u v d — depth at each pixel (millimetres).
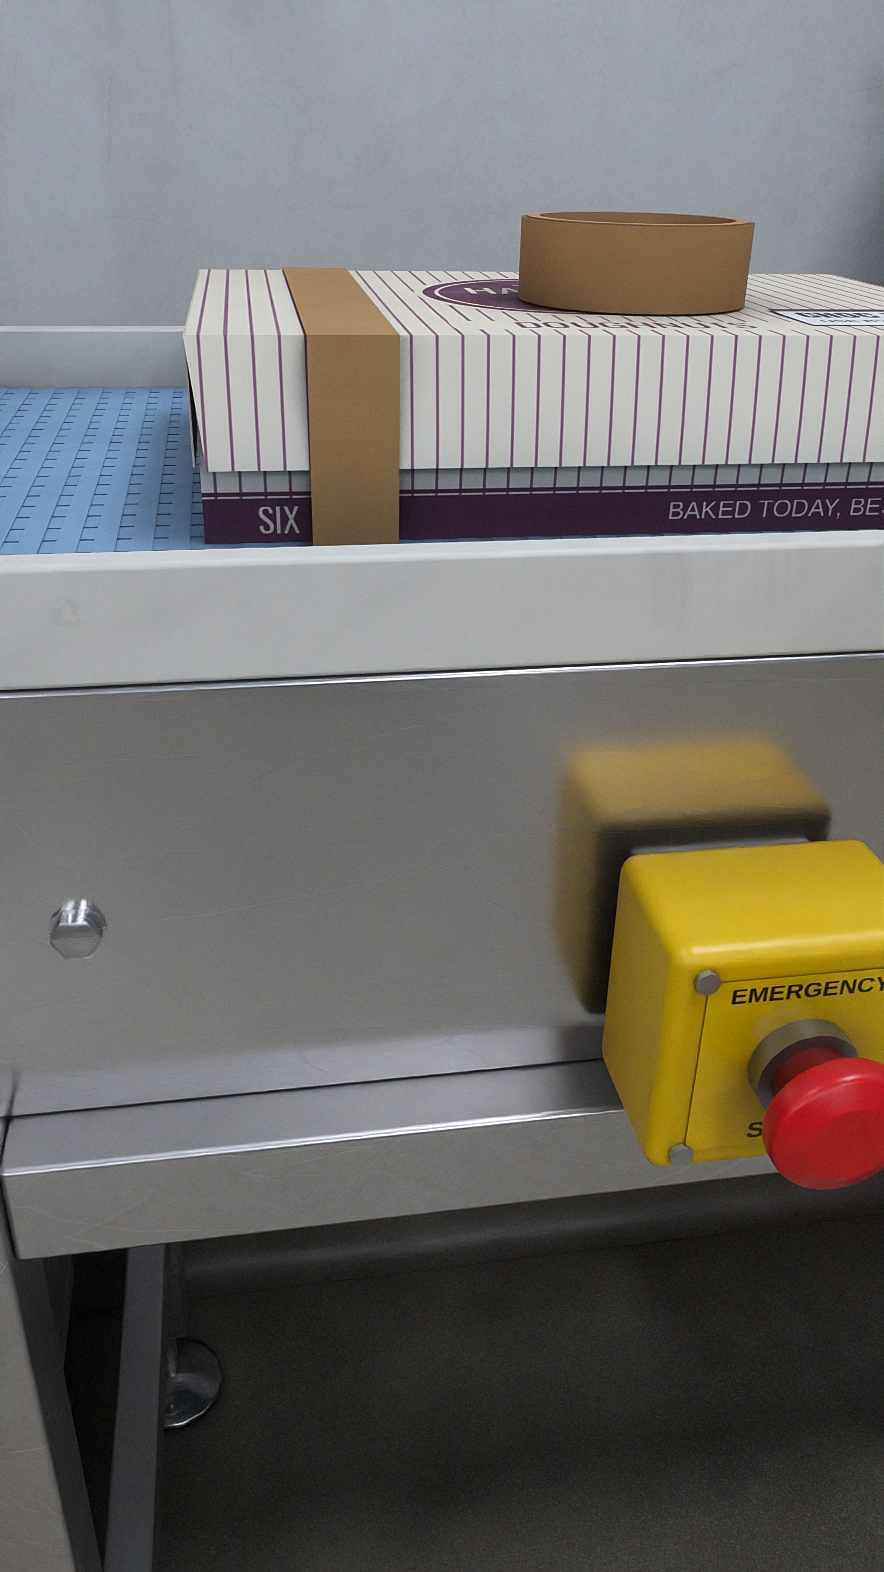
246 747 340
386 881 368
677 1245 1272
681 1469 1057
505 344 407
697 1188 1295
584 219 516
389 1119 391
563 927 388
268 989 380
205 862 355
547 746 356
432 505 431
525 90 786
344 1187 394
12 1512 435
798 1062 330
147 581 313
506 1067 412
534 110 793
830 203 851
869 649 359
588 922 388
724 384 422
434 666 338
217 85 757
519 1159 401
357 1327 1176
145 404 639
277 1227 397
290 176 787
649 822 374
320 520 419
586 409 418
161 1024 379
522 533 442
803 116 821
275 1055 393
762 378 423
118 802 341
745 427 428
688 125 812
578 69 786
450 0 756
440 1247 1253
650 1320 1190
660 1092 345
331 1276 1226
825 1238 1284
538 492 435
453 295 506
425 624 331
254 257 806
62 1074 382
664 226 447
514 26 768
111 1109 392
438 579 326
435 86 777
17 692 322
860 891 348
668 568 335
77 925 350
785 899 344
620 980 372
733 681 356
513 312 462
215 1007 380
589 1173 410
